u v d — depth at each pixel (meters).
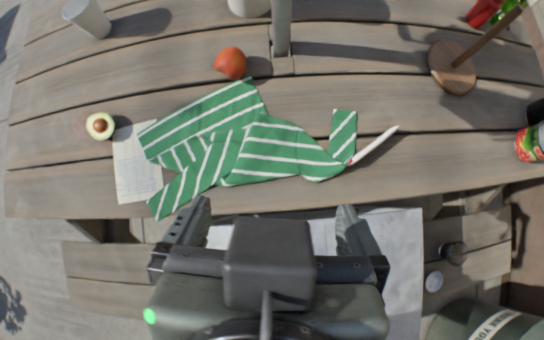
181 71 0.684
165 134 0.665
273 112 0.671
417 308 0.644
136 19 0.704
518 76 0.682
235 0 0.628
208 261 0.131
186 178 0.647
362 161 0.658
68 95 0.684
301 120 0.668
